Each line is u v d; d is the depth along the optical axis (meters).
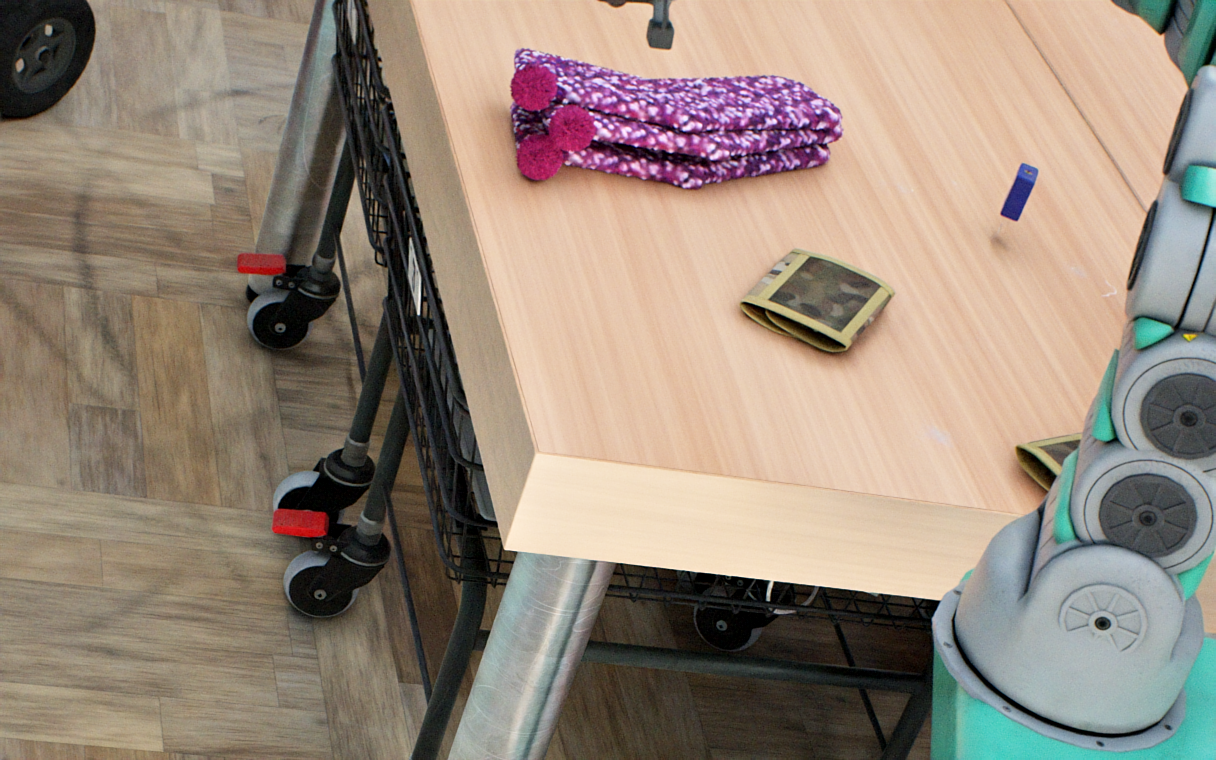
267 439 3.238
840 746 3.071
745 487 1.995
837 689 3.155
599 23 2.561
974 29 2.819
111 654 2.850
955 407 2.161
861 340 2.205
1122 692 1.678
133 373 3.271
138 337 3.336
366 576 2.940
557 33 2.517
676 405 2.045
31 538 2.967
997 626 1.694
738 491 1.996
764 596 3.057
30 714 2.743
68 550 2.968
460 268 2.205
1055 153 2.620
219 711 2.826
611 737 2.970
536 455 1.943
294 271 3.344
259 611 2.975
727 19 2.654
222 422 3.240
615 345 2.090
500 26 2.495
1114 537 1.625
